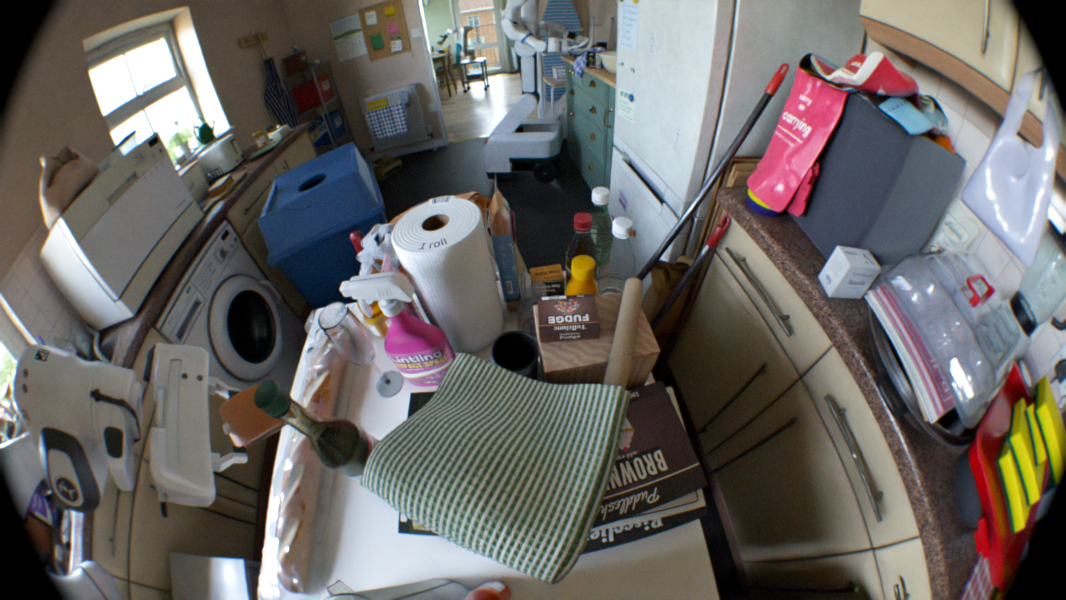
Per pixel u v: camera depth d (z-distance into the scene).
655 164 0.918
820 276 0.446
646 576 0.332
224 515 0.628
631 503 0.304
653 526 0.341
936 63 0.177
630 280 0.483
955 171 0.232
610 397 0.326
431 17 4.919
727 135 0.670
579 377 0.449
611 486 0.320
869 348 0.342
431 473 0.270
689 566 0.330
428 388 0.568
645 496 0.307
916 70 0.315
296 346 1.438
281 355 1.279
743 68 0.540
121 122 0.623
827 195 0.451
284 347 1.315
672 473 0.321
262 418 0.274
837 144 0.394
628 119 1.020
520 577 0.349
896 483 0.243
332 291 1.231
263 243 1.244
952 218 0.325
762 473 0.624
